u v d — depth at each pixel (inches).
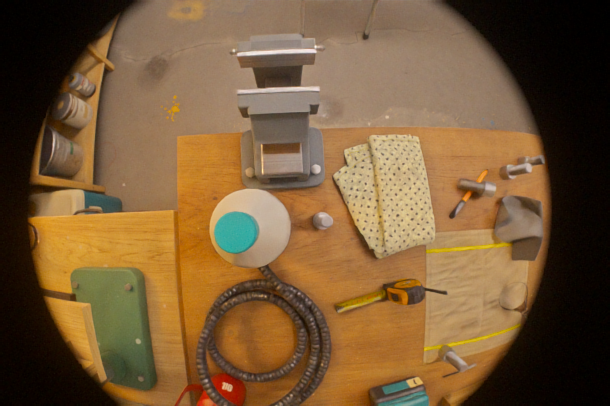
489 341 15.97
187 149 16.48
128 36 53.31
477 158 16.56
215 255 16.21
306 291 16.15
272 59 12.04
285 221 8.91
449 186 16.46
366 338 16.04
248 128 52.42
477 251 16.22
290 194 16.39
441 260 16.20
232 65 52.98
